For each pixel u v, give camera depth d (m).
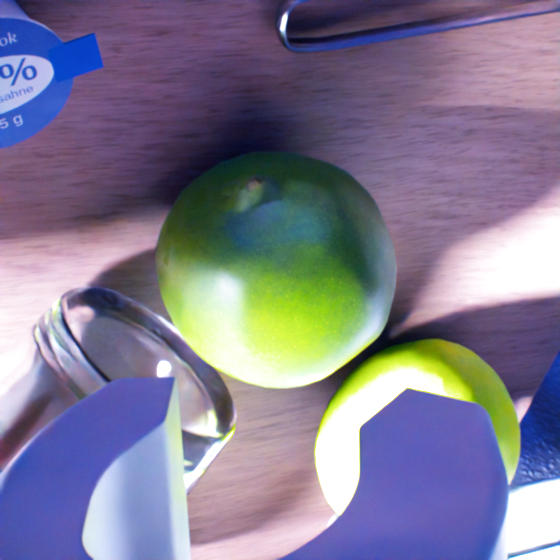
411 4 0.378
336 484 0.466
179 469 0.284
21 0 0.329
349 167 0.417
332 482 0.467
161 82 0.364
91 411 0.263
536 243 0.483
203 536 0.540
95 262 0.405
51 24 0.338
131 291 0.420
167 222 0.373
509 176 0.450
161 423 0.257
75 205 0.385
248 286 0.357
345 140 0.408
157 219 0.401
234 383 0.474
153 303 0.428
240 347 0.366
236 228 0.358
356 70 0.388
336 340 0.370
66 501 0.229
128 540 0.252
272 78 0.378
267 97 0.383
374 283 0.369
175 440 0.277
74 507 0.227
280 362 0.370
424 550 0.215
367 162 0.418
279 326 0.362
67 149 0.369
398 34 0.375
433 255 0.465
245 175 0.367
